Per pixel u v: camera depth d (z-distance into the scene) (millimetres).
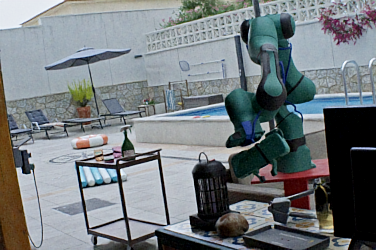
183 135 10052
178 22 17666
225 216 1639
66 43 18845
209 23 15264
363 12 10743
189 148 9460
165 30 17068
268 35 1898
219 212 1733
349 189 1273
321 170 2194
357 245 1262
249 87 14256
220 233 1614
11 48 17654
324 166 2263
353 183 1234
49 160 10342
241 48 14130
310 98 2200
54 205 6213
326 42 11906
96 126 16427
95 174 7402
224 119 8952
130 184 6922
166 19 21297
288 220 1692
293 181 2261
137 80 20557
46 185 7621
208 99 14851
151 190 6387
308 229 1567
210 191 1717
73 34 18996
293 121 2227
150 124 10938
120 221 4651
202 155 8493
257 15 6315
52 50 18538
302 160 2243
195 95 16264
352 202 1271
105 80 19770
